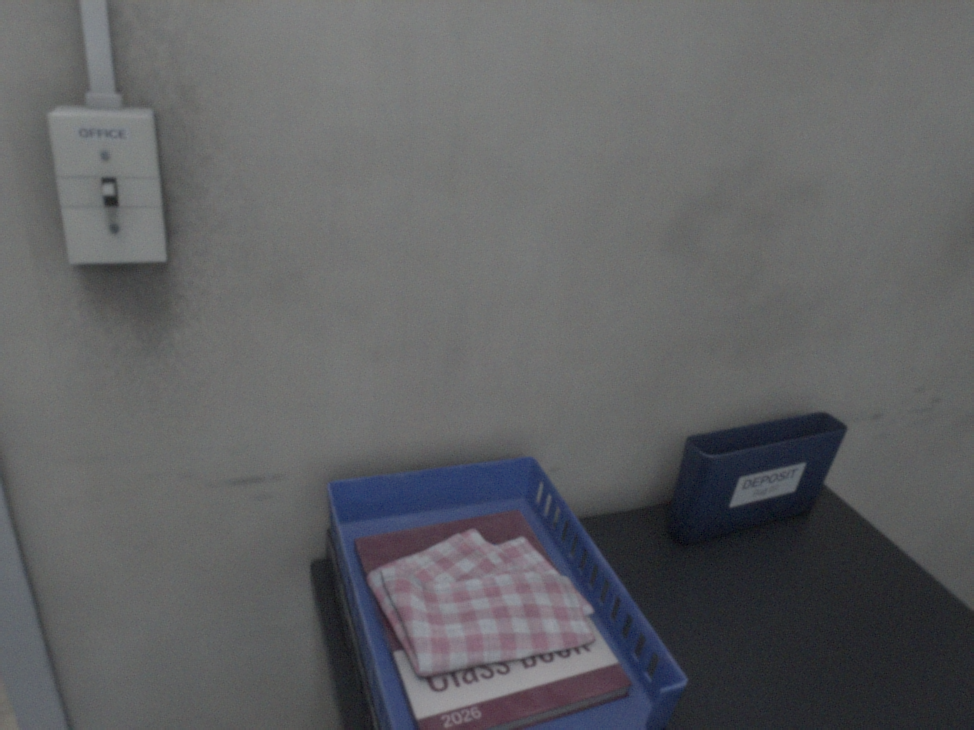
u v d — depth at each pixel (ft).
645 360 3.036
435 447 2.871
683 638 2.723
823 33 2.592
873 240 3.169
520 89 2.311
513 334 2.746
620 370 3.014
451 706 2.040
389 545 2.596
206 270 2.239
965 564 4.965
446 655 2.115
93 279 2.135
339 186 2.259
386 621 2.287
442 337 2.645
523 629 2.241
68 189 1.869
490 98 2.292
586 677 2.177
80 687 2.827
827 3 2.540
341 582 2.509
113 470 2.443
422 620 2.193
